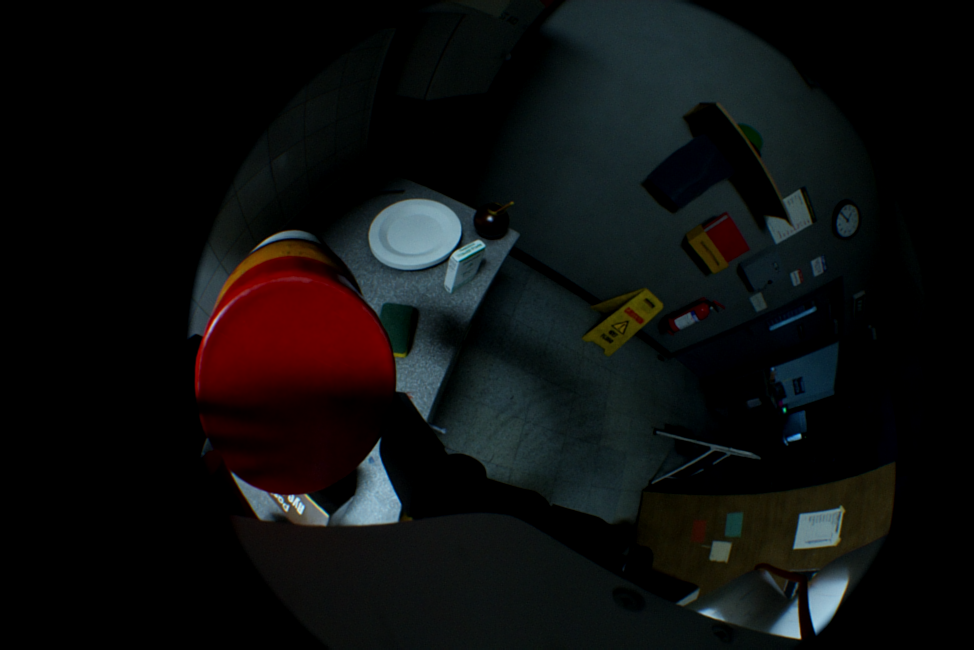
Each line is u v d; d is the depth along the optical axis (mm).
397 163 450
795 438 2774
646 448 1849
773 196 619
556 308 1777
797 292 1132
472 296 455
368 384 53
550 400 1505
